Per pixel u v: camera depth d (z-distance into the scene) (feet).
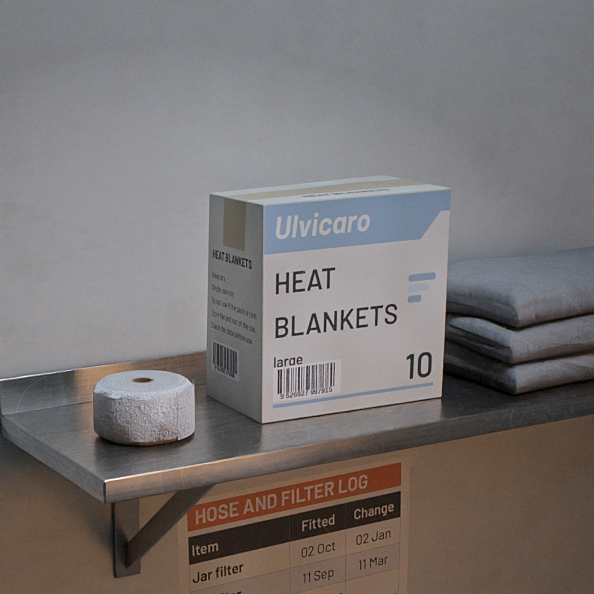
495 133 5.350
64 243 4.715
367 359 4.712
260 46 4.824
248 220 4.496
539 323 4.871
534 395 4.880
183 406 4.430
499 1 5.192
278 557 5.463
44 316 4.757
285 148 4.977
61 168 4.636
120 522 5.091
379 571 5.702
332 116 5.023
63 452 4.390
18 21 4.437
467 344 4.999
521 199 5.491
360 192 4.593
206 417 4.709
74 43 4.536
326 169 5.073
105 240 4.776
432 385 4.846
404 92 5.124
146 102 4.700
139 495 4.209
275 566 5.469
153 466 4.249
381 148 5.149
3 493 4.877
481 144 5.336
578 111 5.491
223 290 4.723
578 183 5.592
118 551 5.122
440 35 5.123
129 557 5.116
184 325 5.000
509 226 5.503
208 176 4.877
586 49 5.424
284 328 4.554
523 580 6.071
